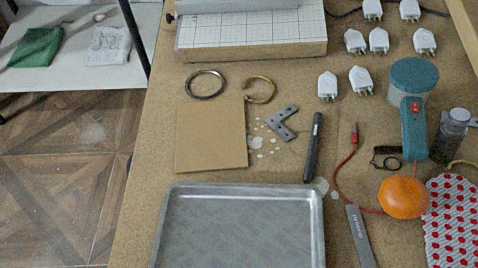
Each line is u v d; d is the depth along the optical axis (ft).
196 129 2.489
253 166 2.327
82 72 6.007
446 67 2.656
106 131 6.285
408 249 1.996
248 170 2.314
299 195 2.160
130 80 5.846
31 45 6.396
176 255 2.051
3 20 7.236
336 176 2.251
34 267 5.129
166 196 2.161
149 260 2.054
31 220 5.499
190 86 2.732
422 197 1.961
